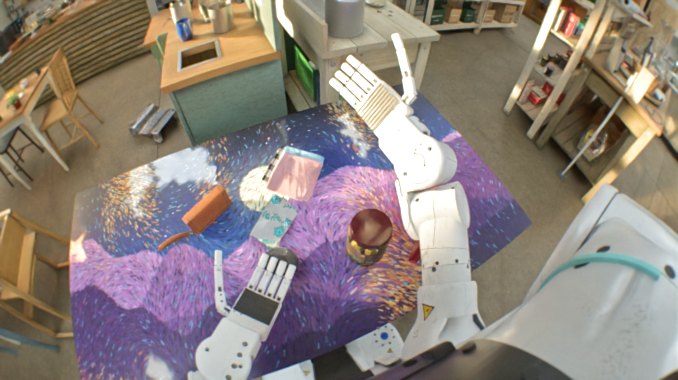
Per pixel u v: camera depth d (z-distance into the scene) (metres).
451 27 2.928
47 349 0.804
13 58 1.639
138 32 2.573
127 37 2.537
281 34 1.841
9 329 0.752
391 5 1.412
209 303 0.566
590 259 0.083
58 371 0.746
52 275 1.122
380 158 0.851
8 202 1.387
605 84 1.201
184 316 0.538
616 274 0.064
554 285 0.090
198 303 0.563
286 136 0.899
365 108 0.515
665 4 1.948
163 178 0.782
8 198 1.413
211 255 0.643
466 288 0.336
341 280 0.621
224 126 1.074
